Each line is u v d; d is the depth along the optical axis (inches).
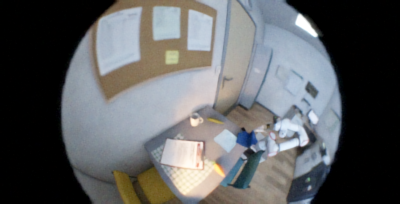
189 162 19.18
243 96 78.91
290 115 53.42
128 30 4.21
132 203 6.04
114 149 12.68
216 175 16.98
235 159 20.25
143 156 23.75
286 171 29.11
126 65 8.38
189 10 7.38
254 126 66.76
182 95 23.79
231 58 30.05
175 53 14.07
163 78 16.37
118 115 11.69
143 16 3.86
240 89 64.81
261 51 41.61
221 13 11.29
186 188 13.96
